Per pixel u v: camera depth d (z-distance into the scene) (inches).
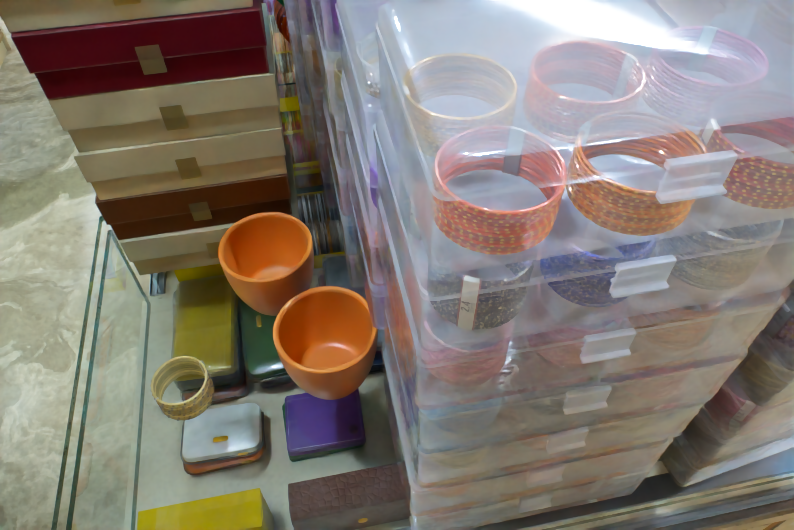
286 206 33.17
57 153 99.99
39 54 24.09
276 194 32.23
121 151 28.26
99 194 29.96
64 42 23.94
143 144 28.42
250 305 31.86
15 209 91.78
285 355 26.82
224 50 25.52
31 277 83.38
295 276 30.26
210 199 31.58
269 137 29.38
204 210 32.03
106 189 29.82
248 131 28.97
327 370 26.32
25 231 88.88
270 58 27.60
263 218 32.51
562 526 26.12
